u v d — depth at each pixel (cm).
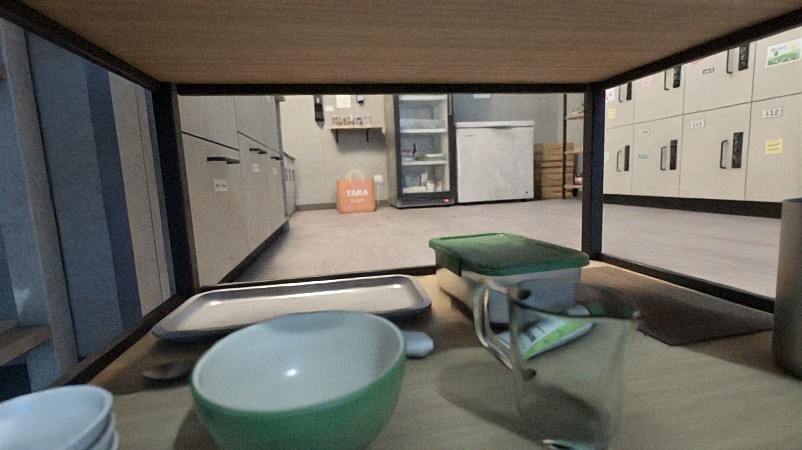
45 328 49.1
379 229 229.5
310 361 27.1
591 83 59.5
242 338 24.6
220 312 44.4
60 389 20.7
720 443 20.6
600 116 59.9
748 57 200.8
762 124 196.7
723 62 213.7
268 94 51.4
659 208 269.9
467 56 43.1
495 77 53.2
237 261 102.5
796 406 23.4
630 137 283.1
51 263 50.8
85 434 16.9
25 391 54.5
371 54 40.8
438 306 44.1
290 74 47.0
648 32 38.0
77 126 52.2
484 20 33.1
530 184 378.6
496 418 23.6
